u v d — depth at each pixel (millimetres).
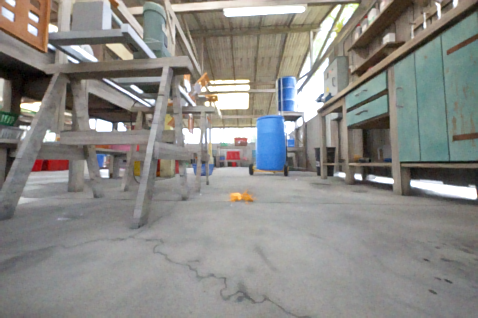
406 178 1078
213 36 4318
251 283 285
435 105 877
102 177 2298
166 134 750
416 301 249
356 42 2098
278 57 5109
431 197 1014
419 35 936
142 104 1964
